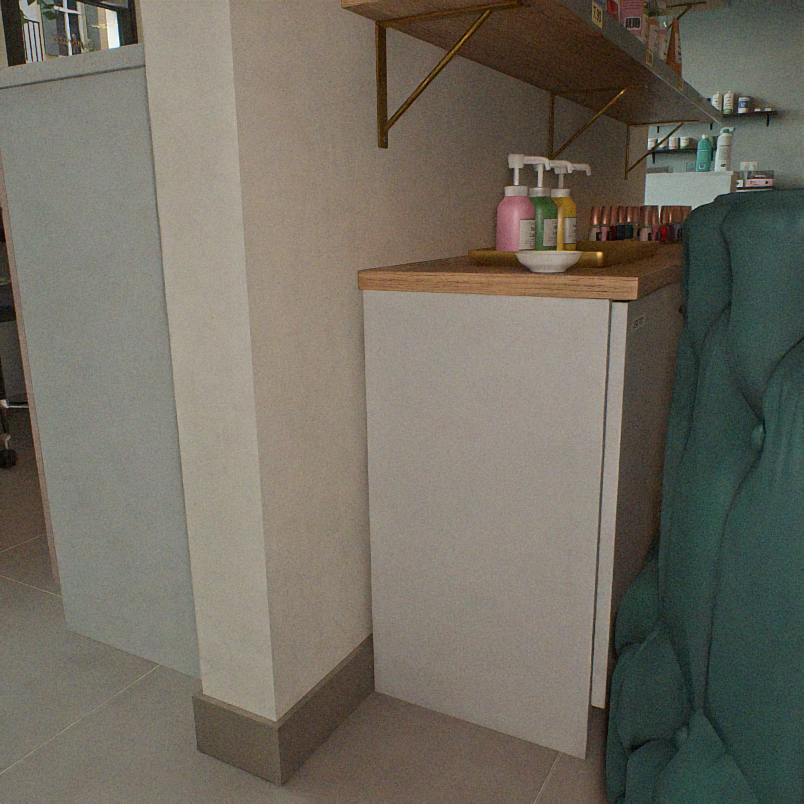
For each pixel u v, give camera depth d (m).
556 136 1.625
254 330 0.815
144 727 1.047
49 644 1.256
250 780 0.946
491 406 0.924
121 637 1.229
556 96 1.599
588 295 0.824
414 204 1.100
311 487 0.941
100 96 0.989
